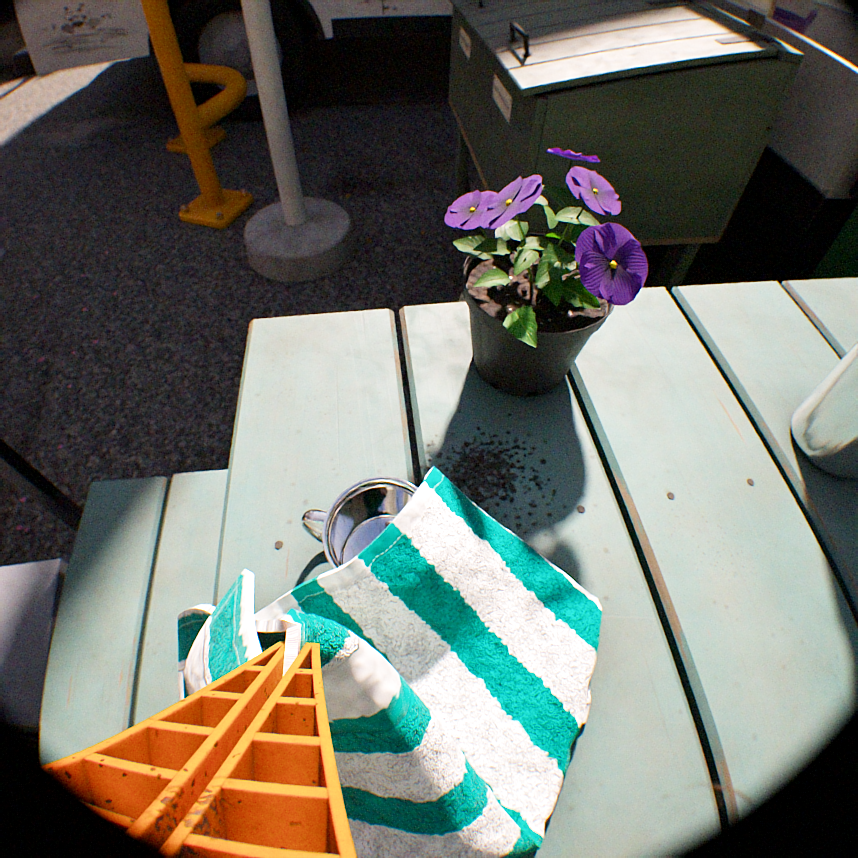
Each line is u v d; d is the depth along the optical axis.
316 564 0.323
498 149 1.041
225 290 1.613
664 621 0.309
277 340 0.458
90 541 0.619
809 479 0.364
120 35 2.063
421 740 0.177
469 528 0.291
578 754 0.251
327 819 0.071
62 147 2.393
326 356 0.446
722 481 0.365
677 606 0.305
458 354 0.449
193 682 0.185
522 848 0.201
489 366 0.401
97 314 1.536
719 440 0.390
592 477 0.368
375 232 1.838
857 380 0.318
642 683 0.275
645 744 0.253
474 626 0.277
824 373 0.438
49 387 1.335
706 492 0.359
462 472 0.370
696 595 0.309
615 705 0.267
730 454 0.381
